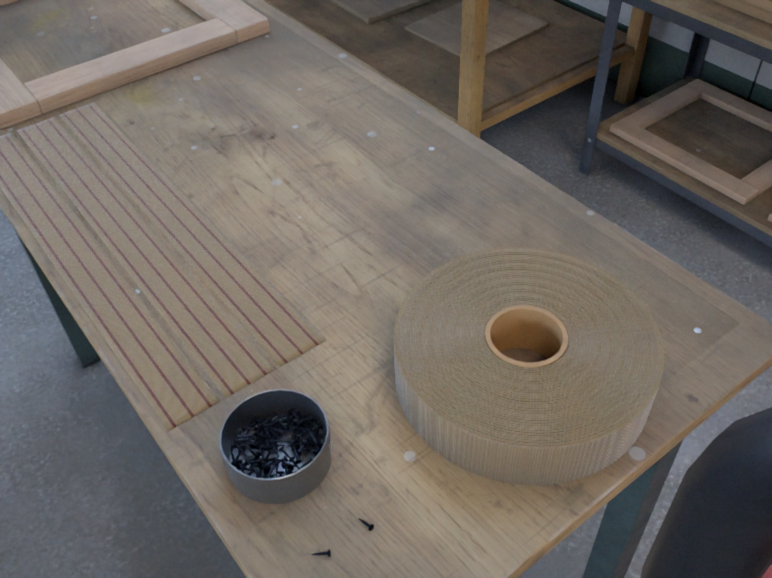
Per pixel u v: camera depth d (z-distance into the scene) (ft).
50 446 5.207
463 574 1.780
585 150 7.037
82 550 4.665
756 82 6.983
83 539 4.716
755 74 6.955
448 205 2.742
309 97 3.291
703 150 6.605
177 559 4.605
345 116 3.176
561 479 1.928
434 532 1.857
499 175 2.859
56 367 5.701
